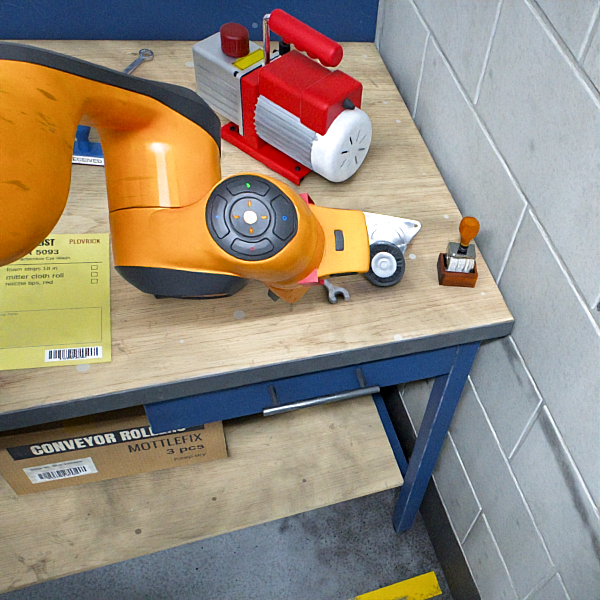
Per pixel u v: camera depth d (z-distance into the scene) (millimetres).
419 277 1013
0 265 401
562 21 795
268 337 888
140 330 842
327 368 926
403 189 1101
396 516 1675
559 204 884
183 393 844
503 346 1123
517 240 1004
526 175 941
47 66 424
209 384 850
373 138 1146
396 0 1207
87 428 1222
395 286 991
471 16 980
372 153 1126
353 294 963
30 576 1259
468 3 980
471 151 1073
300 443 1549
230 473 1468
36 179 384
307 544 1653
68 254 867
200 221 546
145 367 819
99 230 902
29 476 1283
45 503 1332
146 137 556
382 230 957
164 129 557
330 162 973
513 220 1001
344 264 707
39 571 1267
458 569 1590
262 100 960
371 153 1125
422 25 1134
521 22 870
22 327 799
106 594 1474
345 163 1005
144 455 1363
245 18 1155
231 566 1578
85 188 931
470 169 1090
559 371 977
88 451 1285
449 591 1690
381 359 1018
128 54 1092
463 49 1023
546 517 1117
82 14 1049
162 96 548
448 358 1094
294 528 1665
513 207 993
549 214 910
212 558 1575
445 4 1044
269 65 940
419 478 1470
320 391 1024
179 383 824
